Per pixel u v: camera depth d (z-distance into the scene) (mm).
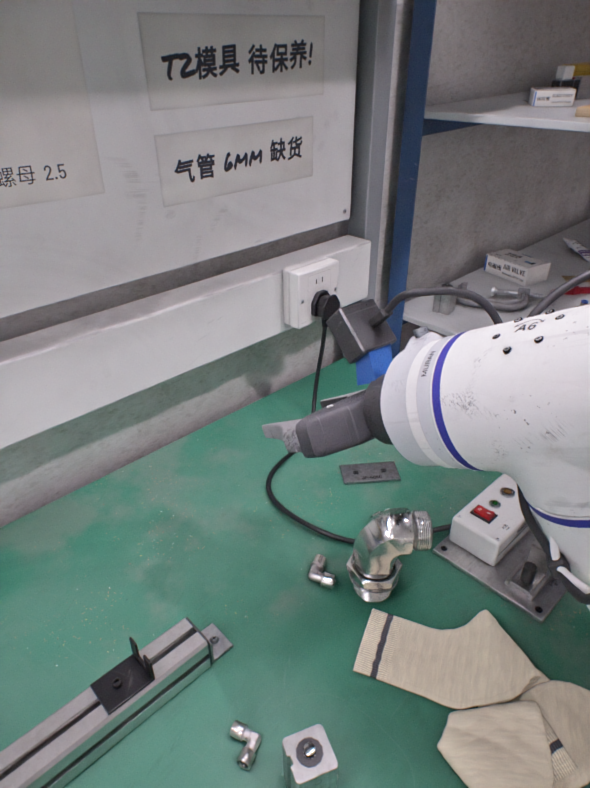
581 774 479
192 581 651
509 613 611
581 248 1402
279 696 537
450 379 365
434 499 761
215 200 748
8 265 602
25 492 759
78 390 669
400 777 479
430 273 1245
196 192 724
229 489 782
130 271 702
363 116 864
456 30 1000
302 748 448
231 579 652
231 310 786
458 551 676
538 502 364
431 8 862
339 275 918
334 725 514
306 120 802
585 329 305
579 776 478
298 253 890
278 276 824
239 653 574
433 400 374
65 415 670
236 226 788
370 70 827
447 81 1035
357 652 574
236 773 483
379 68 826
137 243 694
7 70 537
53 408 656
